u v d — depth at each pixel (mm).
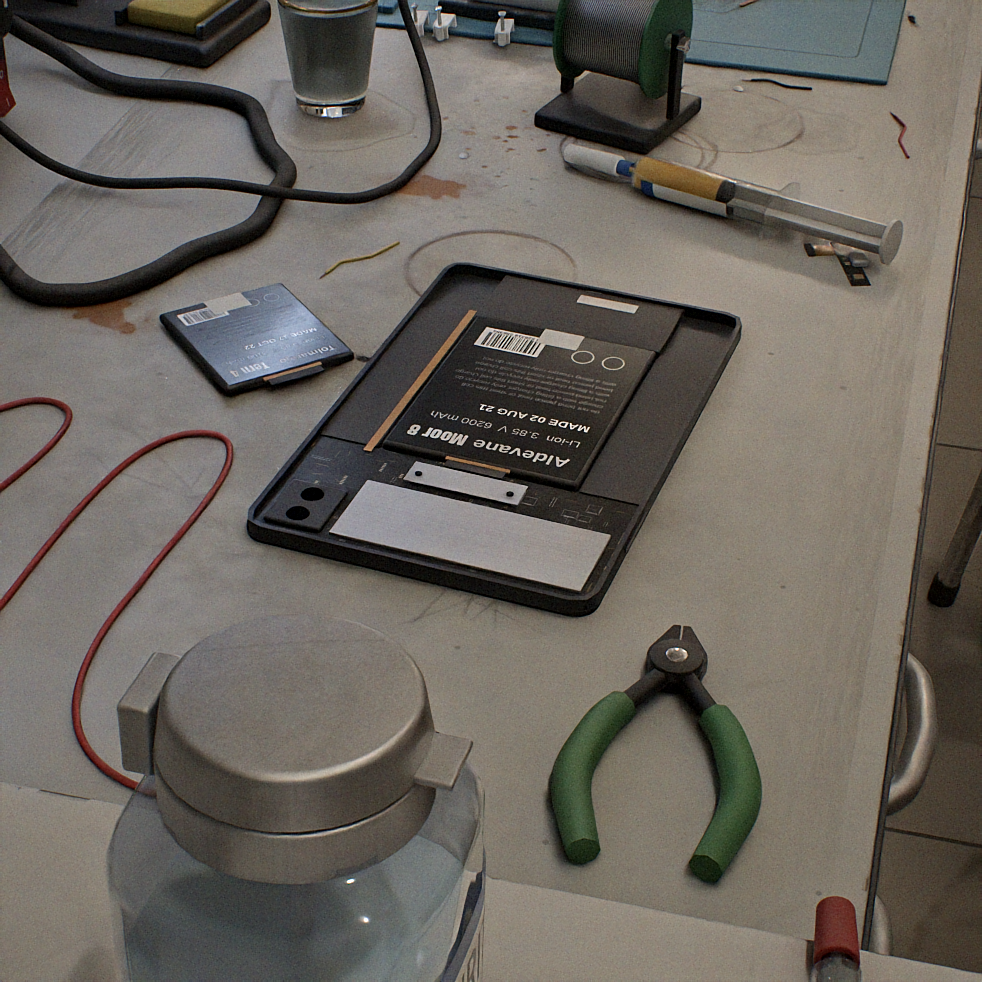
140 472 730
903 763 746
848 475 736
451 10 1073
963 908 1633
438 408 755
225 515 709
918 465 743
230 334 798
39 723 619
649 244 878
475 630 660
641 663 648
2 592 671
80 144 948
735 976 411
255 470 732
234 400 770
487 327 804
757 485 730
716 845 567
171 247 868
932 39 1069
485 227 888
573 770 590
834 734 622
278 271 852
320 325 805
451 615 666
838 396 780
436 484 716
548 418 751
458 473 722
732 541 702
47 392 772
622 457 734
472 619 664
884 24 1077
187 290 838
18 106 980
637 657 650
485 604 671
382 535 691
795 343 812
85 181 903
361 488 714
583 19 942
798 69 1027
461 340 796
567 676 642
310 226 886
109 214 891
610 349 792
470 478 719
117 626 658
